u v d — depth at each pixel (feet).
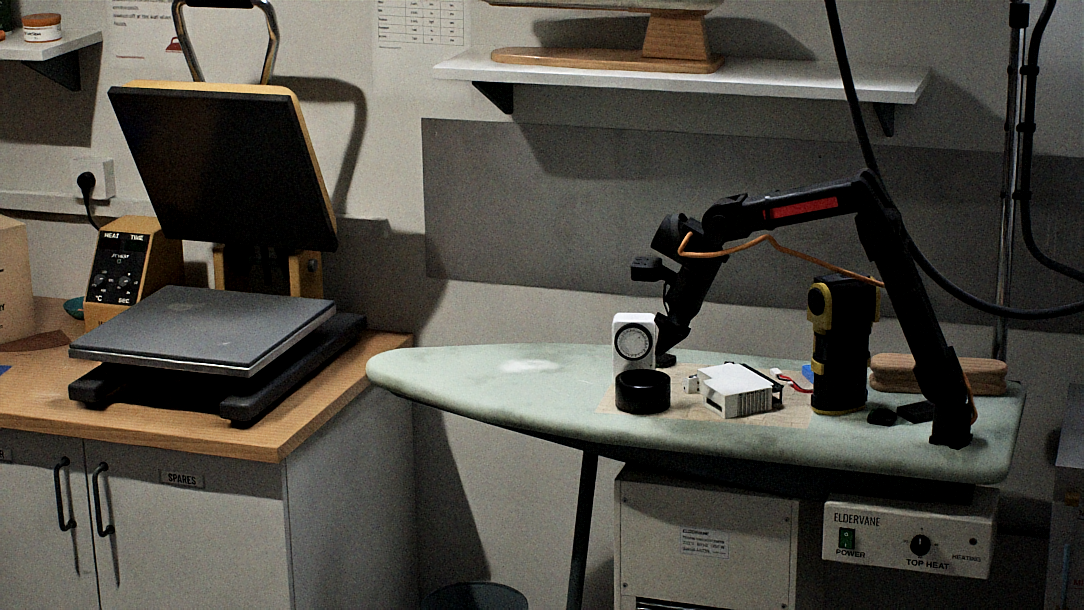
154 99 11.324
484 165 12.065
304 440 11.028
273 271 12.821
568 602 11.211
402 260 12.472
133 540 11.351
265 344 11.146
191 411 11.242
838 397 10.090
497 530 12.853
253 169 11.528
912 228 11.273
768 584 10.255
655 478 10.372
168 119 11.418
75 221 13.234
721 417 10.117
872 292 9.989
